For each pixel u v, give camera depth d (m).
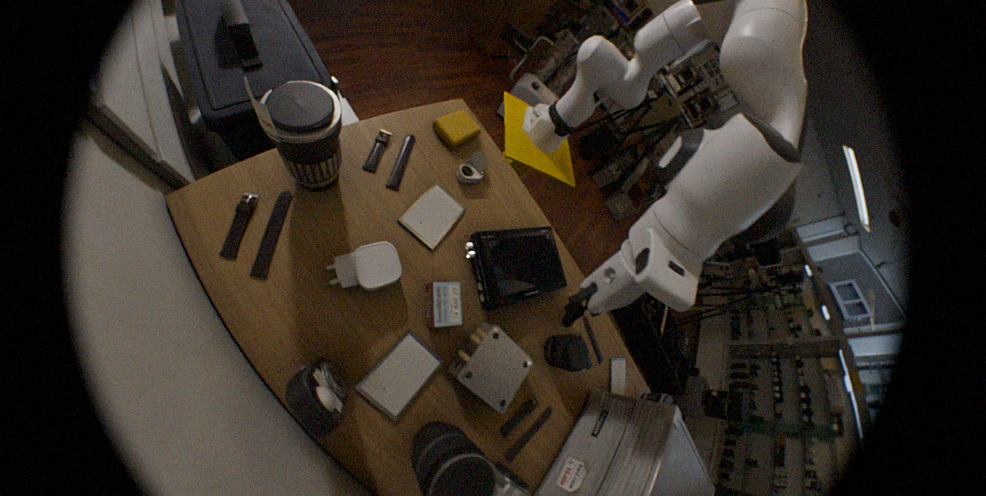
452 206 0.376
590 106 0.629
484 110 1.706
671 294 0.189
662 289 0.192
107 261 0.079
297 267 0.243
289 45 0.289
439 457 0.187
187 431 0.080
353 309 0.264
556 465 0.321
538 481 0.310
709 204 0.168
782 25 0.154
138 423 0.055
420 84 1.451
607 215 2.217
